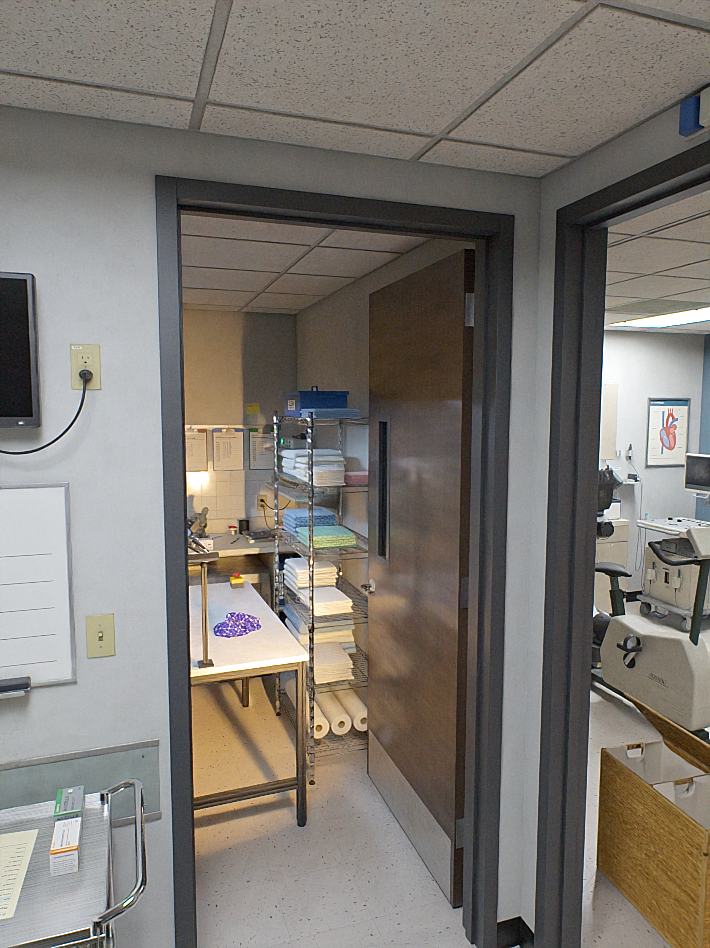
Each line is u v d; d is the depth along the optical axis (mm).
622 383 6009
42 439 1636
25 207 1577
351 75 1385
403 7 1149
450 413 2318
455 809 2378
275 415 3768
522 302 2046
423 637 2595
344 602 3303
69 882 1368
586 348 1943
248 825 2906
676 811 2211
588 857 2704
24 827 1546
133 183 1650
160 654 1779
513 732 2183
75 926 1252
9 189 1563
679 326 5631
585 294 1925
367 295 3503
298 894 2495
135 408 1701
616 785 2515
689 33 1227
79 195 1613
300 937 2293
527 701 2183
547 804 2070
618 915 2395
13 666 1651
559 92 1458
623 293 4014
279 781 2865
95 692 1733
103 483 1692
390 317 2828
